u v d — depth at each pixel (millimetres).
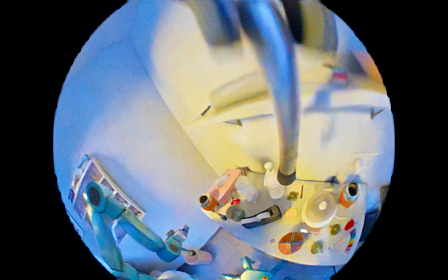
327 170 280
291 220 285
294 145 75
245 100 200
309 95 91
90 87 221
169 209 747
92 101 280
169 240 227
